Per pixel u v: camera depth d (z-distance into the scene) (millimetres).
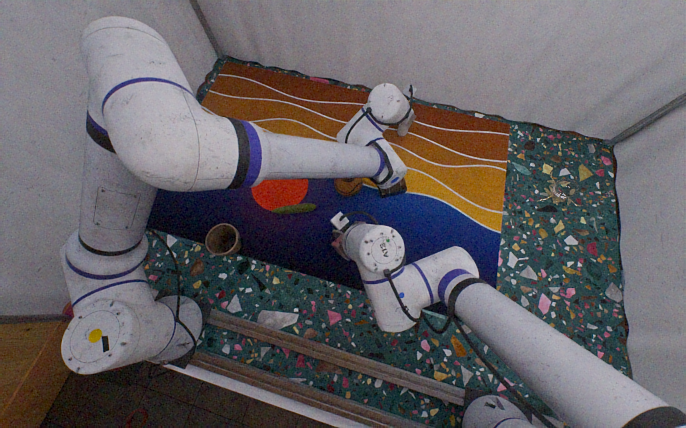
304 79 1302
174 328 767
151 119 315
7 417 1310
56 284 897
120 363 618
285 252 1006
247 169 400
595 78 961
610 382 281
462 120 1218
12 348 1264
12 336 1251
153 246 1015
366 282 573
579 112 1093
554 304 943
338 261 994
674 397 750
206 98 1261
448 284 527
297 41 1160
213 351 891
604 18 790
